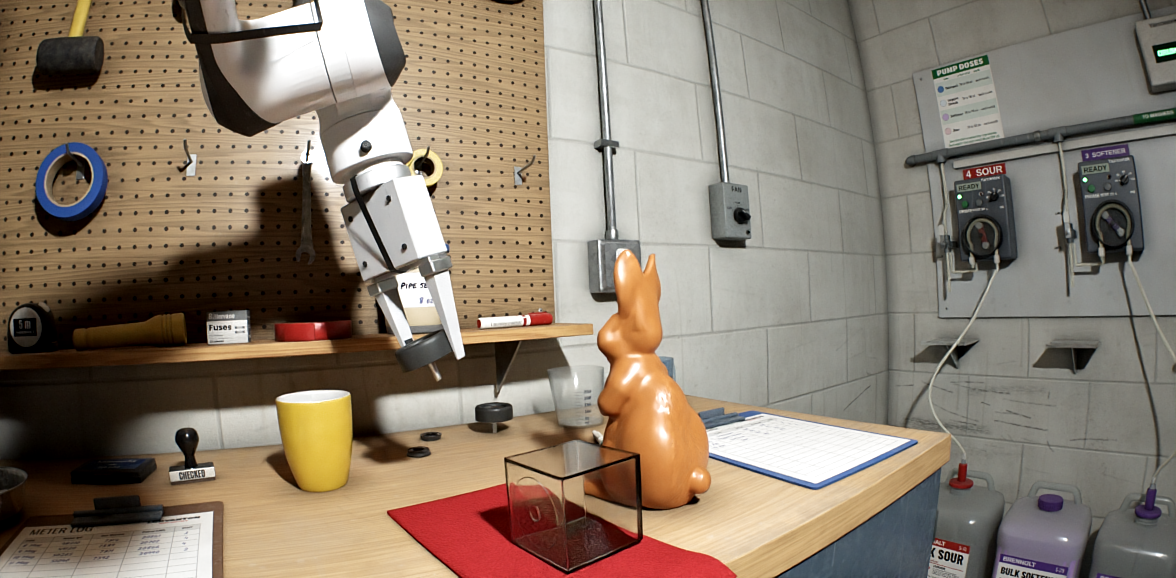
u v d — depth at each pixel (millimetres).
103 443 597
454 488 562
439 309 502
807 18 1494
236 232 700
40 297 537
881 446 582
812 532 419
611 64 1079
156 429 644
